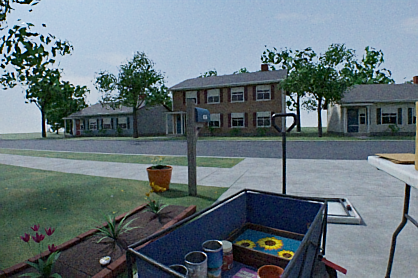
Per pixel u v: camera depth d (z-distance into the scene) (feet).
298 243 3.639
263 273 2.740
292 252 3.372
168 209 7.743
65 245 4.926
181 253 2.969
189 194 9.735
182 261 2.984
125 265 4.444
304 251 2.612
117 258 4.670
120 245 5.246
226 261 3.213
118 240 5.495
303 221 3.925
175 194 9.849
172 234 2.832
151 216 7.122
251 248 3.556
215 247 3.111
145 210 6.990
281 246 3.575
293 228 4.035
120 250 5.013
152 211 7.132
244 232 4.133
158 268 2.006
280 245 3.609
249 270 3.137
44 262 3.883
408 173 2.353
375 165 3.455
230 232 4.044
